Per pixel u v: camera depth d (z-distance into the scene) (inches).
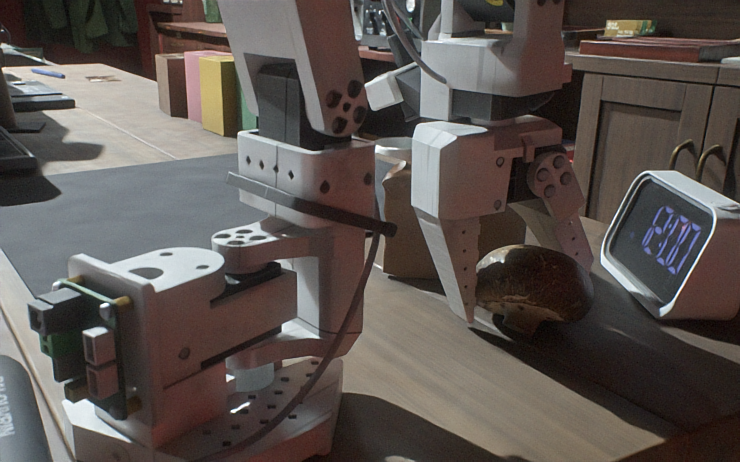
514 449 11.47
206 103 35.75
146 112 41.27
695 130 61.74
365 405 12.63
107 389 9.53
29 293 17.29
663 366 13.94
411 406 12.60
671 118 63.68
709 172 61.33
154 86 51.51
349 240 11.64
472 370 13.77
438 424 12.10
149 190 25.35
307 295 12.15
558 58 13.16
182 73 39.44
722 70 59.10
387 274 18.29
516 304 14.79
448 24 13.91
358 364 13.98
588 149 70.92
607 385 13.29
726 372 13.75
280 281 11.45
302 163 10.74
